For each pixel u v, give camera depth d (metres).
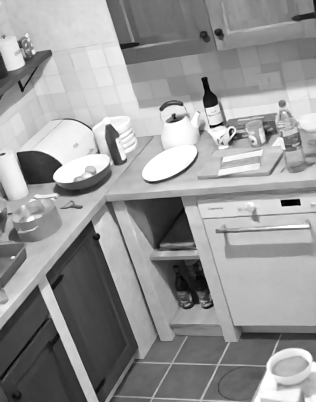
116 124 4.304
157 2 3.635
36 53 4.347
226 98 4.155
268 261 3.883
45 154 4.177
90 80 4.377
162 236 4.336
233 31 3.591
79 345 3.809
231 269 3.988
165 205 4.374
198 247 3.986
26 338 3.457
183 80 4.183
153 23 3.699
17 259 3.537
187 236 4.181
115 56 4.243
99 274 3.990
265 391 2.531
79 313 3.818
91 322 3.906
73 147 4.302
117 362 4.112
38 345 3.530
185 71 4.151
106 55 4.258
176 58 4.128
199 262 4.488
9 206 4.162
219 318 4.196
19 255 3.551
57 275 3.669
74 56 4.329
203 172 3.821
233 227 3.844
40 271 3.504
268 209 3.715
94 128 4.351
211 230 3.898
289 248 3.799
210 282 4.083
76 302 3.797
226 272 4.009
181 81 4.190
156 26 3.702
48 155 4.175
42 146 4.234
